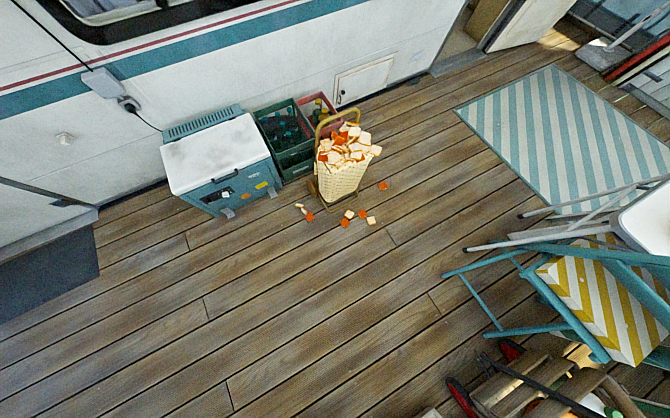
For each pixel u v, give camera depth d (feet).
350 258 3.885
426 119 5.109
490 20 5.676
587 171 4.507
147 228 4.140
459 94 5.404
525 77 5.590
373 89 5.183
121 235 4.092
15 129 2.585
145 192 4.453
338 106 5.172
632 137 4.828
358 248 3.952
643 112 5.118
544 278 2.289
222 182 3.205
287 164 4.425
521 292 3.639
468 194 4.345
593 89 5.421
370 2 3.322
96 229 4.142
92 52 2.326
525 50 6.020
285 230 4.098
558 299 2.254
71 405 3.125
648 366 3.231
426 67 5.512
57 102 2.553
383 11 3.561
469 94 5.401
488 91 5.471
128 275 3.812
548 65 5.755
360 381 3.197
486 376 3.205
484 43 5.837
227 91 3.467
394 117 5.183
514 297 3.610
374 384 3.181
